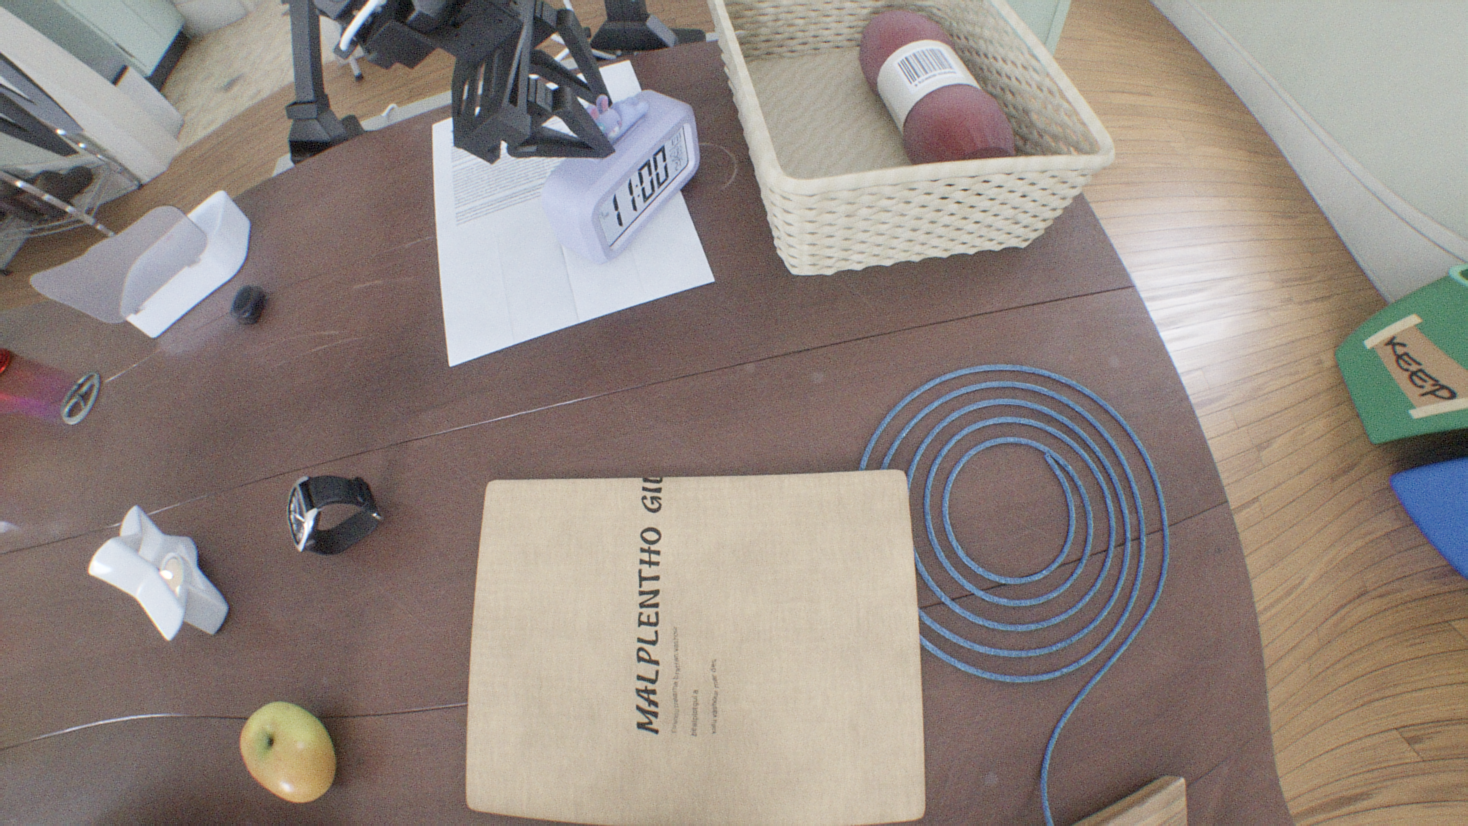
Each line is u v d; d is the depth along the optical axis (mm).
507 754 339
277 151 1680
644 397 424
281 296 480
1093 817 297
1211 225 1394
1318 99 1355
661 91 540
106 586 382
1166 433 398
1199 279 1325
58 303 526
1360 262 1352
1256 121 1618
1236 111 1627
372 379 441
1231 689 326
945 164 340
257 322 471
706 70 549
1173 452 392
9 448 445
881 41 452
